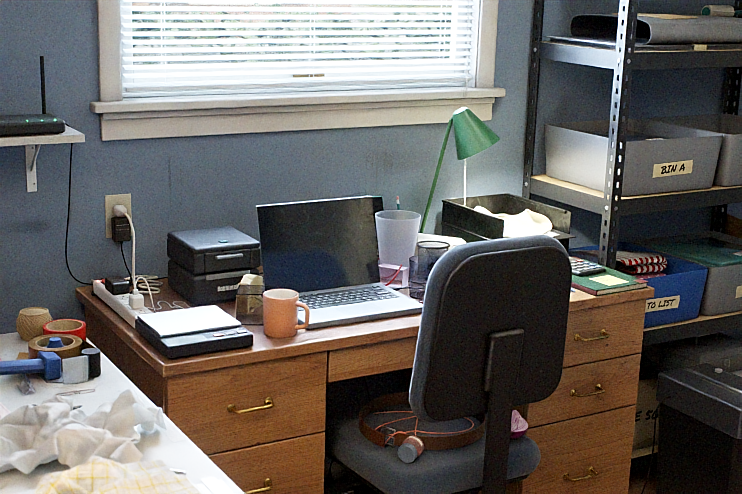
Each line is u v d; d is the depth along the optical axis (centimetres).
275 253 283.4
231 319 256.3
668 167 335.8
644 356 409.7
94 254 295.9
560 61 359.2
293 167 319.6
